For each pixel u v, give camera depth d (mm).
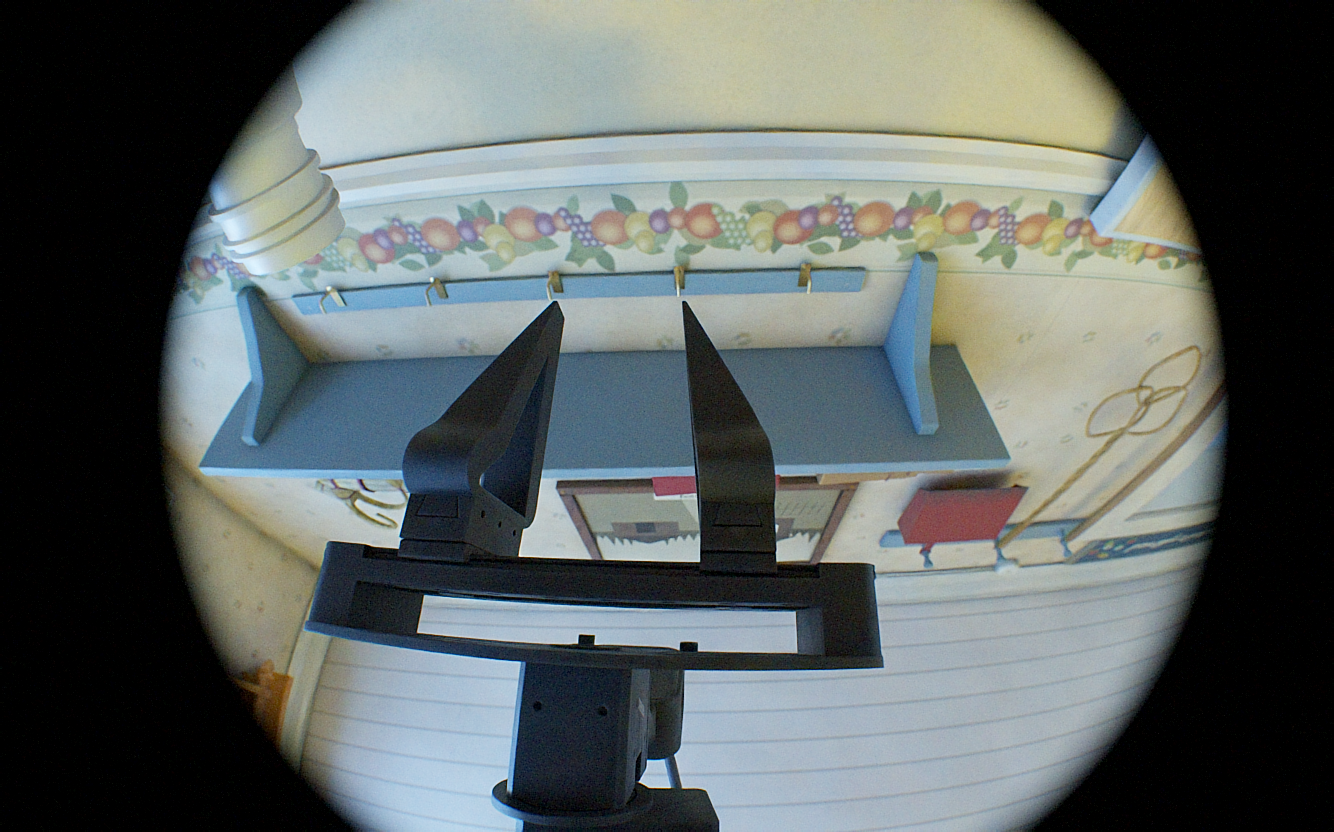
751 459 115
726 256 546
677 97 412
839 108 418
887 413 579
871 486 968
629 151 440
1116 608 1339
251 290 552
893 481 953
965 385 605
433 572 114
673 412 589
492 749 1178
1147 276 547
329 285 563
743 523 117
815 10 354
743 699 1258
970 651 1304
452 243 526
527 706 106
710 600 110
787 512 1030
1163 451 813
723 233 523
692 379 140
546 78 396
